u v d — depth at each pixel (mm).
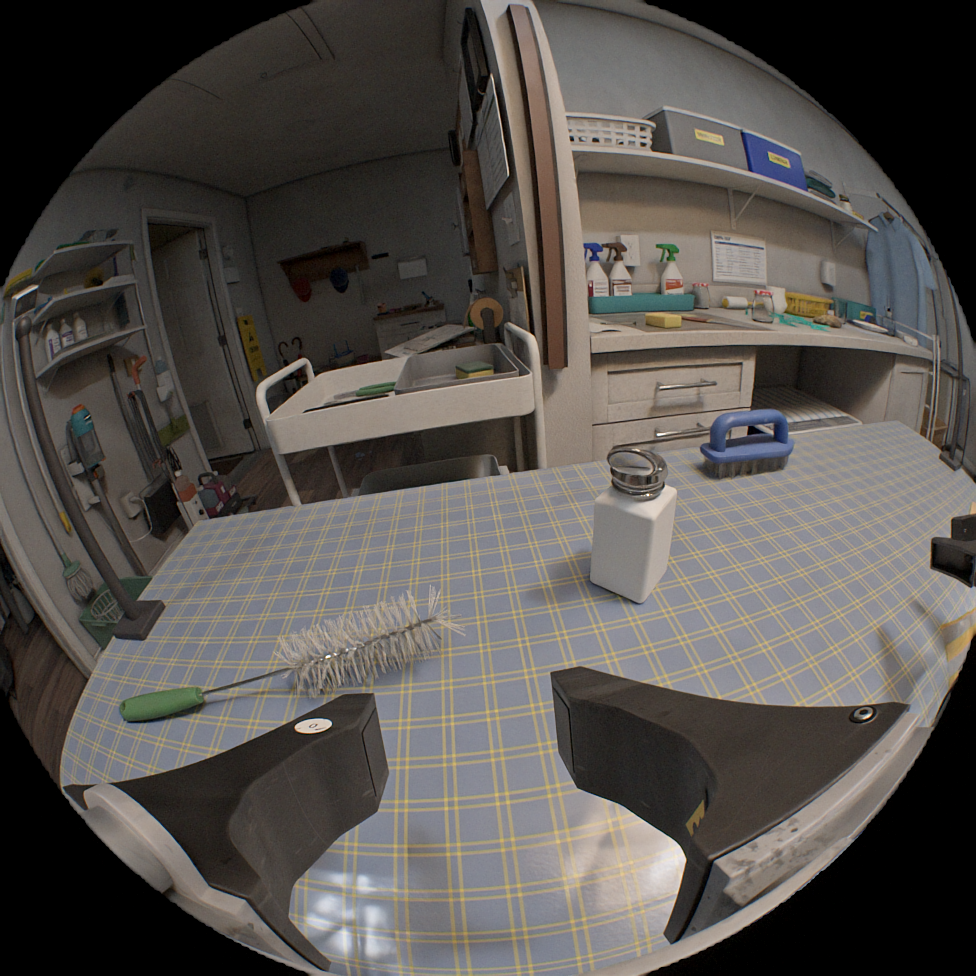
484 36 501
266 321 3462
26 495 888
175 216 1844
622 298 1197
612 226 1218
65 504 268
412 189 3058
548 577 375
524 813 190
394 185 3020
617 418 952
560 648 300
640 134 851
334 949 98
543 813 188
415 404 652
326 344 3691
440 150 2885
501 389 653
